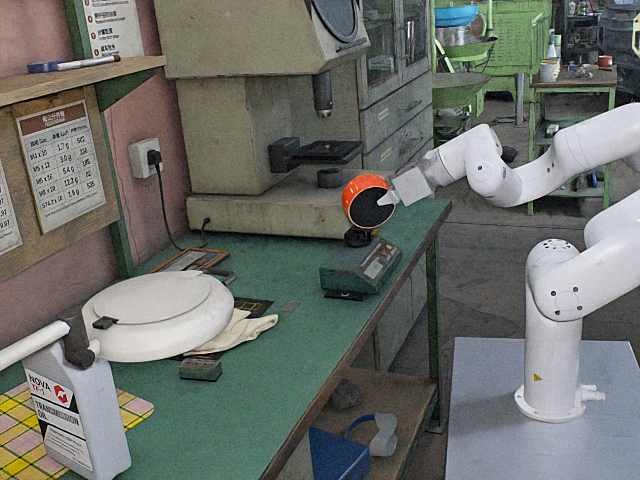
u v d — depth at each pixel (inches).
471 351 56.33
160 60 57.08
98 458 37.23
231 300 32.38
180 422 43.34
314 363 48.71
